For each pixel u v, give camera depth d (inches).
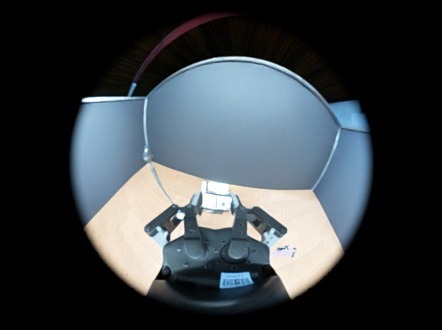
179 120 12.13
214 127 11.85
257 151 12.18
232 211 3.33
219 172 16.23
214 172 16.54
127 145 8.19
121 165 6.25
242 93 7.64
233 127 11.20
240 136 11.69
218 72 5.42
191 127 12.57
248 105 8.65
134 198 6.70
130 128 7.49
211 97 9.00
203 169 16.85
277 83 3.88
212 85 7.50
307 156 8.42
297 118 6.14
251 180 15.45
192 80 6.73
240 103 8.79
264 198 13.54
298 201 9.93
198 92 8.55
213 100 9.29
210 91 8.31
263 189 15.95
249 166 13.96
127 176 8.99
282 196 13.10
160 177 16.11
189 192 14.19
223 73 5.50
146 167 18.39
